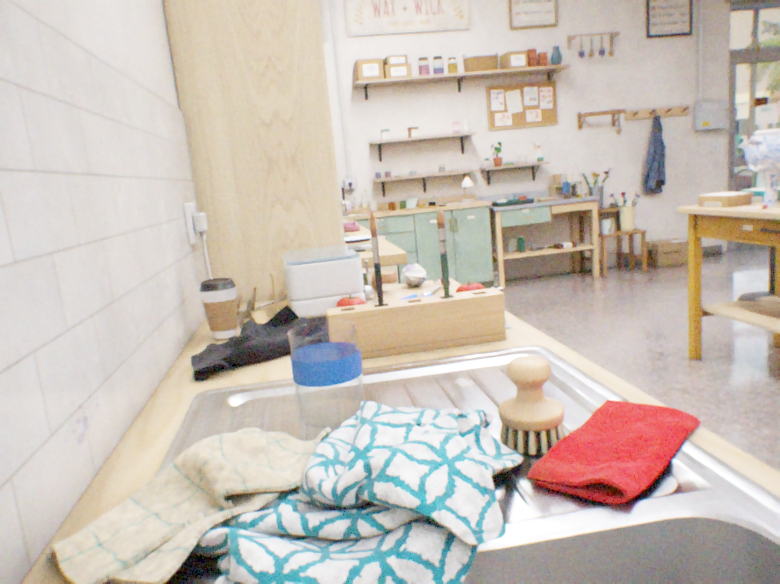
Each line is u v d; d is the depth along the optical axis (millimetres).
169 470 546
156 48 1204
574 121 6201
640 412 607
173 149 1208
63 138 629
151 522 487
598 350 3752
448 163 6086
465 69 5827
